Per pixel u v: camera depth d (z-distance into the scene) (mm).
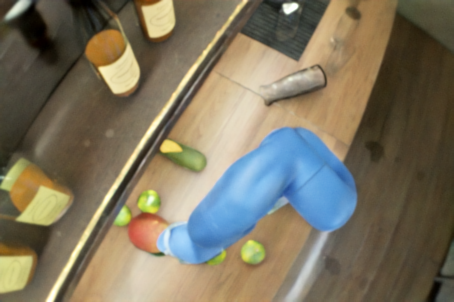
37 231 452
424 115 1938
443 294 1427
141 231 742
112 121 504
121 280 805
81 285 796
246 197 368
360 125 1904
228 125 930
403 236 1710
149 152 491
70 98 515
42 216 388
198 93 957
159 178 885
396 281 1633
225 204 390
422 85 2007
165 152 853
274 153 399
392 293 1613
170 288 803
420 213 1749
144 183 881
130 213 823
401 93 1979
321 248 1698
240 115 939
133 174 481
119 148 492
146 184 880
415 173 1822
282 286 1640
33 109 490
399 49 2087
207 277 814
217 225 426
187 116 936
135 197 869
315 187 408
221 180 399
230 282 810
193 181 884
